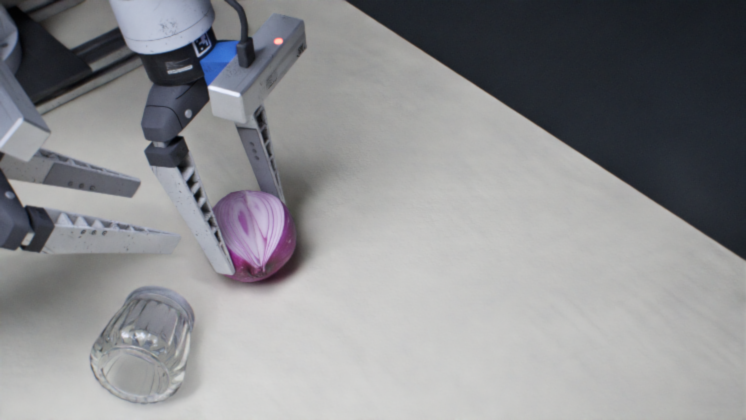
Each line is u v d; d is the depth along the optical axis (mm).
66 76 1126
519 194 1071
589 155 2452
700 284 998
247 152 984
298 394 921
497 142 1119
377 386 926
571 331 964
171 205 1061
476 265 1013
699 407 913
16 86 782
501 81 2615
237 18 1250
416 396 920
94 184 909
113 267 1011
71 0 1257
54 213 819
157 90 877
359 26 1241
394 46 1218
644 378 932
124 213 1054
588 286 997
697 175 2412
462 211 1057
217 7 1264
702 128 2510
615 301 985
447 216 1052
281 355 947
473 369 937
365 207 1060
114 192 925
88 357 945
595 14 2783
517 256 1020
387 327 966
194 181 907
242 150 1111
